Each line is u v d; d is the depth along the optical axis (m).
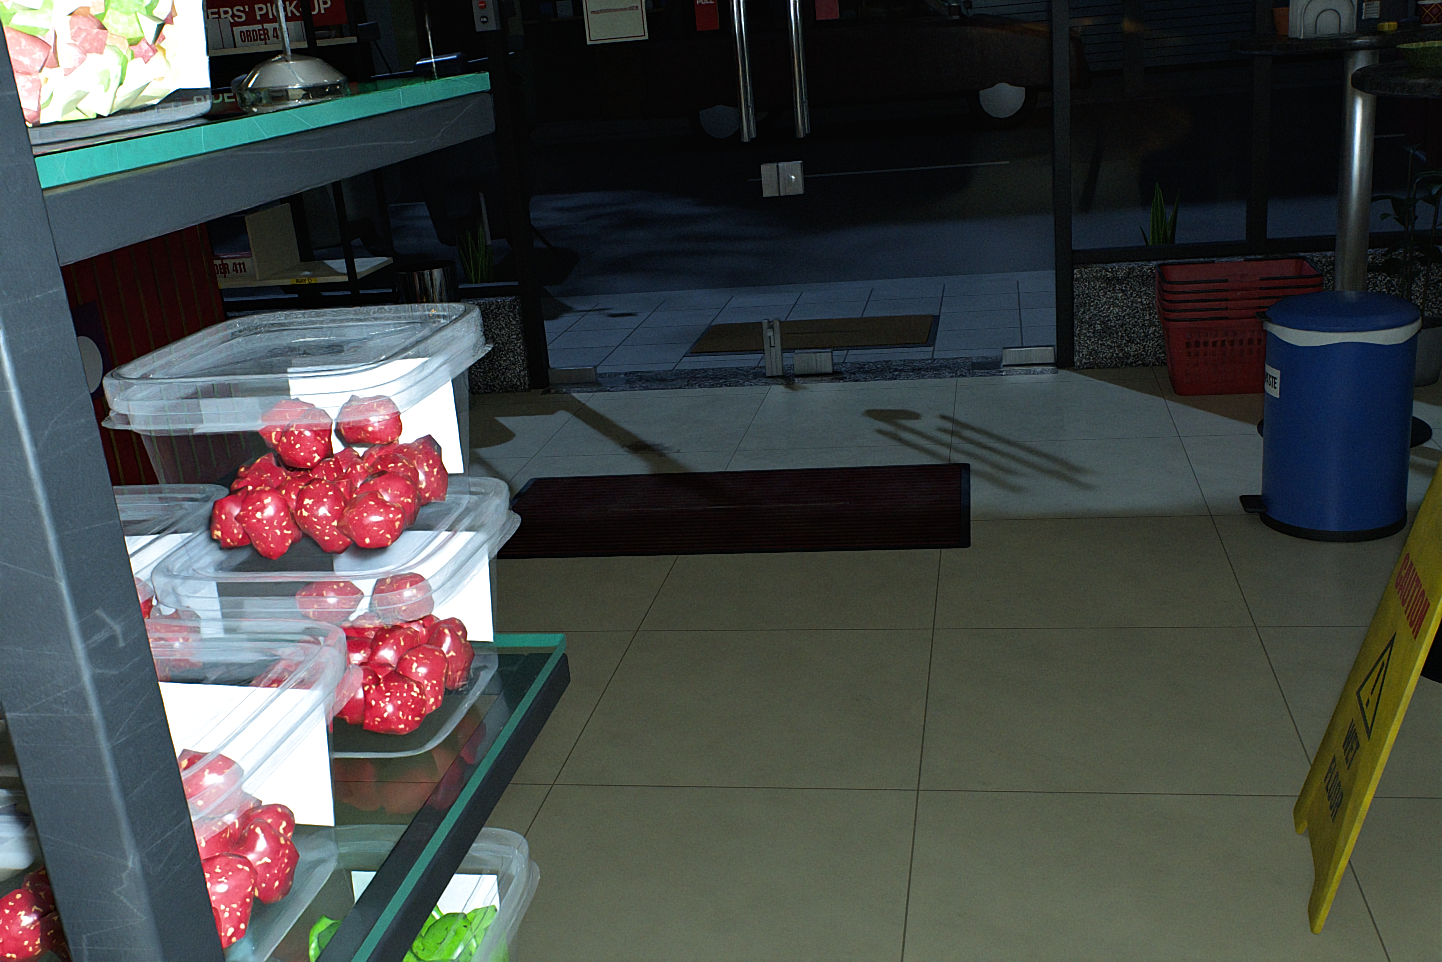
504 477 3.997
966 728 2.424
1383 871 1.949
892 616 2.882
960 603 2.913
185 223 0.361
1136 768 2.255
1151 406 4.085
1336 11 3.276
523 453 4.203
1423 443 3.580
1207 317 4.031
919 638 2.774
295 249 4.768
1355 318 2.892
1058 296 4.501
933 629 2.807
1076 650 2.665
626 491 3.762
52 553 0.304
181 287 3.722
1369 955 1.790
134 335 3.516
